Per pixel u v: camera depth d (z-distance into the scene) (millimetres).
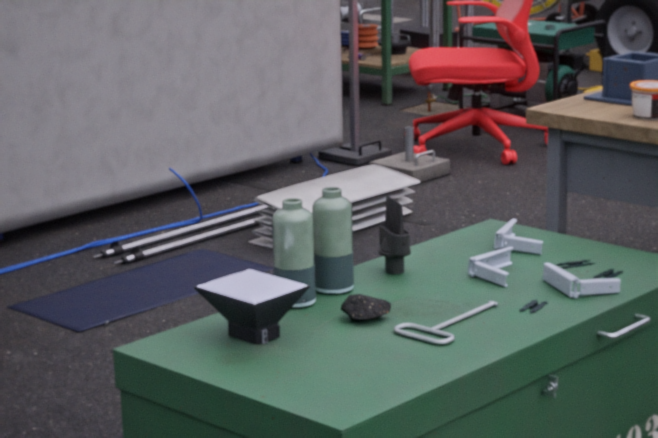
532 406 3028
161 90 6323
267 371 2862
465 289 3308
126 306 5196
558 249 3580
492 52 7344
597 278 3364
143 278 5496
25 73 5810
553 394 3028
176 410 2908
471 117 7311
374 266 3480
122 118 6196
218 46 6515
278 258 3183
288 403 2711
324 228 3247
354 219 5999
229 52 6567
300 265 3176
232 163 6691
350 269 3289
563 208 3979
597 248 3581
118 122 6184
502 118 7343
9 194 5852
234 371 2866
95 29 6018
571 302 3211
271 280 3023
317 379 2818
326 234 3249
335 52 7051
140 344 3016
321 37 6971
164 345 3008
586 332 3115
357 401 2713
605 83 3980
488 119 7225
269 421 2717
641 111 3748
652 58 4012
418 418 2746
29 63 5816
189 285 5407
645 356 3325
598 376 3194
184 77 6404
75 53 5967
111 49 6094
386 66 8356
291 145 6951
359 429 2627
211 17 6457
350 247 3278
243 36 6611
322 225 3247
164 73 6319
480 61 7102
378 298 3127
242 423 2769
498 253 3427
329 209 3234
